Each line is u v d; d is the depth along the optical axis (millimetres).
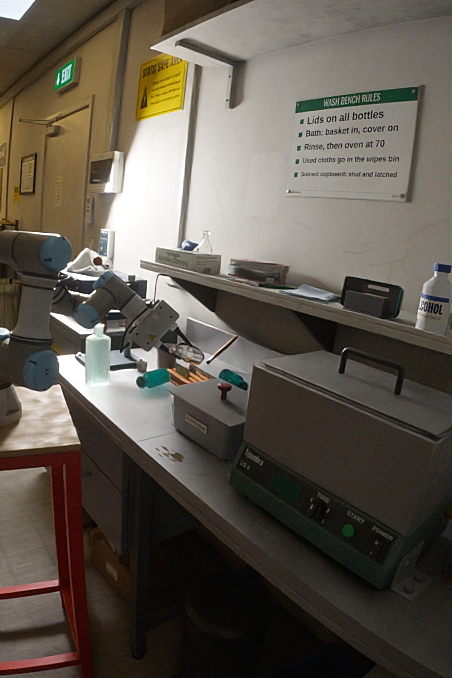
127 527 1101
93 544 1574
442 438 528
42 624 1280
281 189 1376
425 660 441
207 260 1384
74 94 2654
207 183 1662
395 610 534
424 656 448
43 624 1281
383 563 555
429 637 480
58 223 2969
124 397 1187
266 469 741
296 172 1318
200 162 1686
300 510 671
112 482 1100
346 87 1148
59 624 1296
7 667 963
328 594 565
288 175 1344
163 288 1958
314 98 1235
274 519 733
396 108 1038
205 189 1675
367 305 935
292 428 700
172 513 1185
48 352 862
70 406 1281
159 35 1850
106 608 1405
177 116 1783
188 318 1766
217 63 1502
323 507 646
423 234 1029
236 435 904
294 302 1019
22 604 1347
